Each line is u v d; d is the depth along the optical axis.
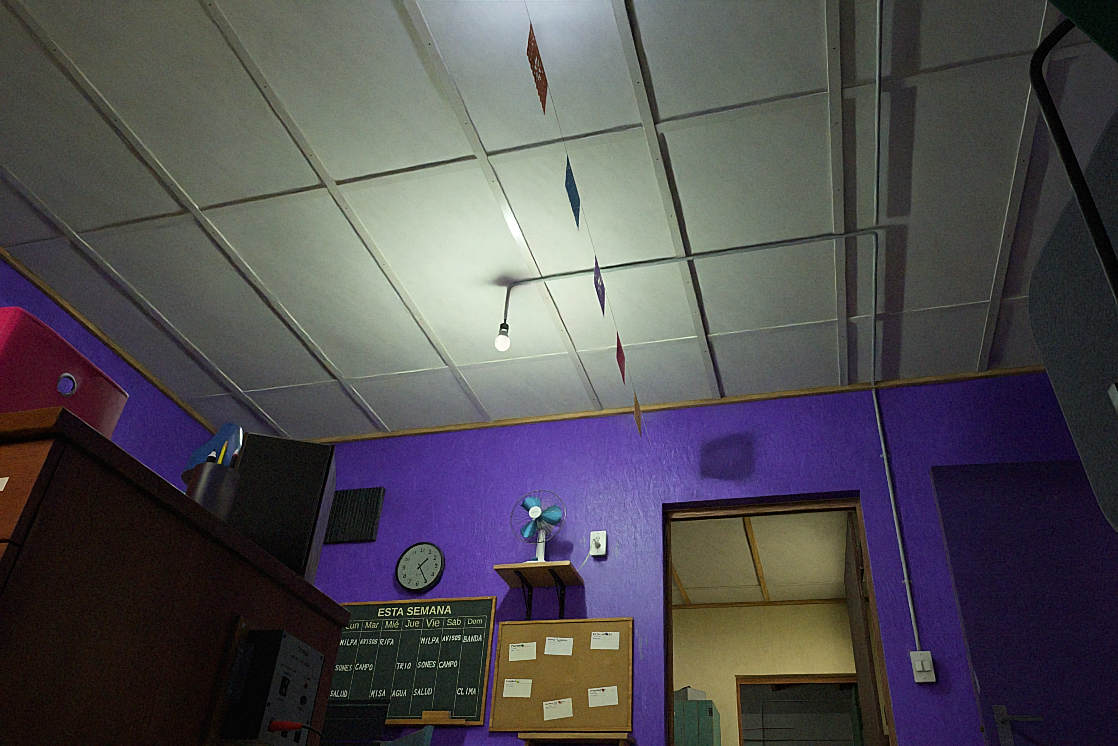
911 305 3.636
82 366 1.473
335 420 4.734
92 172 3.282
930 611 3.494
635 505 4.138
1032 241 3.283
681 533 5.693
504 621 3.977
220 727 1.268
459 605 4.091
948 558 3.382
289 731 1.328
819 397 4.181
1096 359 0.911
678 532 5.683
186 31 2.742
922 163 3.003
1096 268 0.896
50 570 1.030
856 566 3.835
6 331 1.345
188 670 1.234
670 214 3.265
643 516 4.093
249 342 4.160
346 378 4.374
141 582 1.167
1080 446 0.958
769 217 3.262
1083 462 0.955
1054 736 2.946
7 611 0.970
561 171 3.134
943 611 3.480
